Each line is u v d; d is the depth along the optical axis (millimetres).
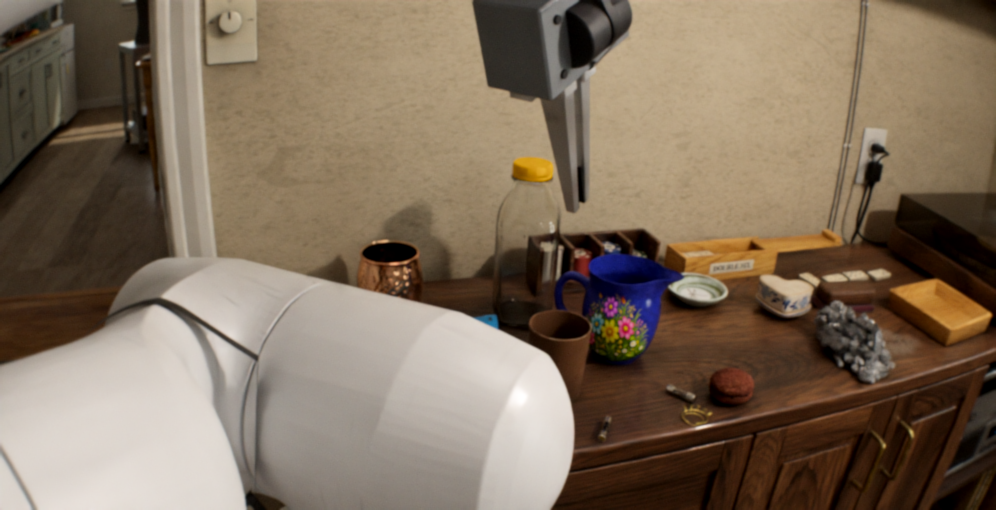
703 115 1165
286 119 979
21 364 195
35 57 4332
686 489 855
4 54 3565
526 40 414
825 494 958
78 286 2780
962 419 1021
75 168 4314
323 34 945
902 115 1295
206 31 891
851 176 1316
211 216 991
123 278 2871
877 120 1280
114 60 5964
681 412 832
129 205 3679
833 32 1169
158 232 3343
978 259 1105
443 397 279
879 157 1312
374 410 280
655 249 1121
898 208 1394
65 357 207
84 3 5628
